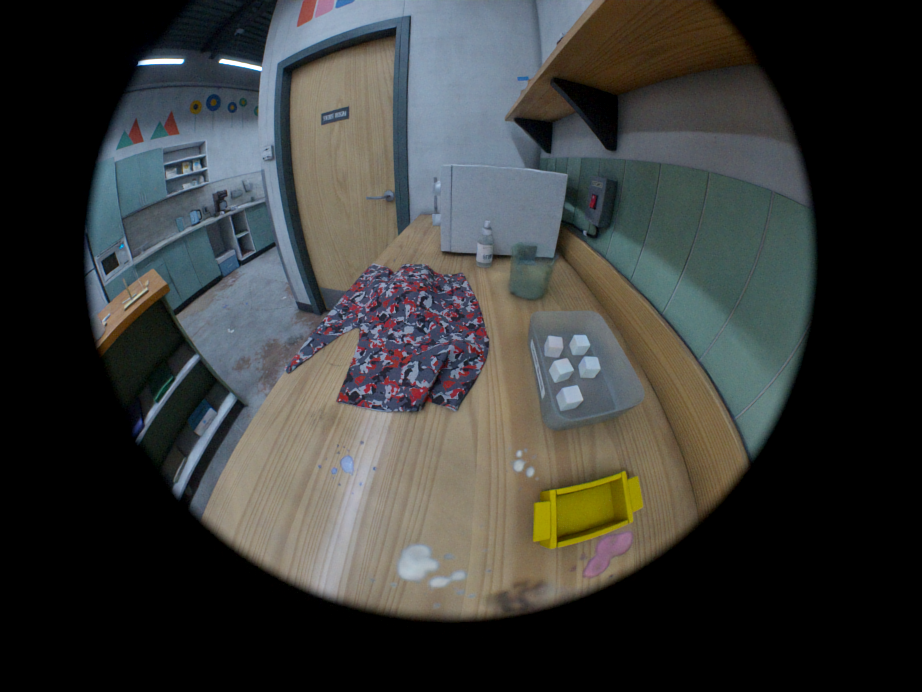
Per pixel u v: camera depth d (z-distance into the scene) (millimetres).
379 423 194
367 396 225
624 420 161
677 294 194
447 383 254
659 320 215
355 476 125
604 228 425
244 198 2547
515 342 325
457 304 419
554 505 81
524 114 656
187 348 444
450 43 701
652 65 128
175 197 1117
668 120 175
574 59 211
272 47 631
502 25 619
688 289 172
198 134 1228
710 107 81
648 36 78
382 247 1318
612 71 202
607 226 403
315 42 670
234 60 818
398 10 598
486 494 118
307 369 248
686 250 181
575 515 70
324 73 835
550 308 403
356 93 905
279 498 65
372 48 770
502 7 557
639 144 267
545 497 96
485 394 240
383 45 762
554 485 114
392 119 972
